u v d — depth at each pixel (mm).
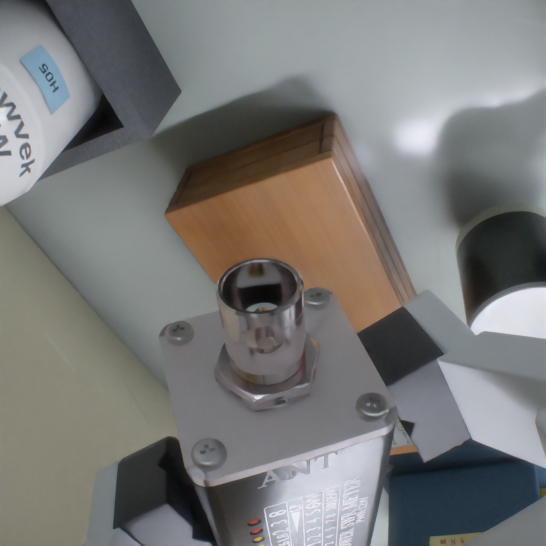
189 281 374
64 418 354
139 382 439
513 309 228
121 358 426
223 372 65
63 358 367
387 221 316
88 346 394
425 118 267
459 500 450
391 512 470
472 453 459
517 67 241
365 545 87
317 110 273
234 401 65
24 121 186
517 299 224
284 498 65
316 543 79
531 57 236
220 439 61
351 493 70
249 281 63
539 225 249
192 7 244
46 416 340
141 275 376
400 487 485
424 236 319
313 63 256
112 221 345
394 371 71
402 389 70
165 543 74
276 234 273
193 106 281
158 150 303
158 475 76
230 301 62
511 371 59
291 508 68
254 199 260
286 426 62
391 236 319
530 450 67
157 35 255
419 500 467
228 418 63
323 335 72
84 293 399
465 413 73
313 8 237
